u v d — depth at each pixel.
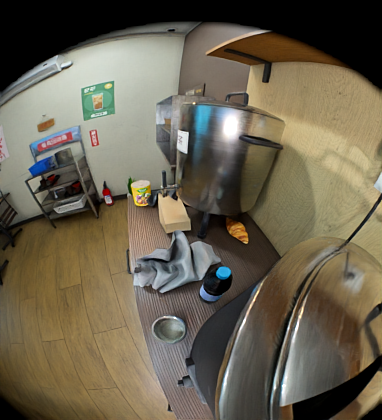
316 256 0.131
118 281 1.311
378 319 0.055
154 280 0.388
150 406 0.602
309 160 0.290
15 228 1.614
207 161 0.310
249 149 0.266
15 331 0.712
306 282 0.105
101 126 1.118
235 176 0.328
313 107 0.173
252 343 0.081
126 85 0.745
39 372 0.527
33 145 0.860
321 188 0.292
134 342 0.981
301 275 0.116
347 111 0.099
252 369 0.068
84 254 1.457
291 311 0.095
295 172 0.353
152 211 0.616
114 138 1.315
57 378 0.569
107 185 1.844
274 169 0.427
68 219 1.790
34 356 0.630
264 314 0.094
